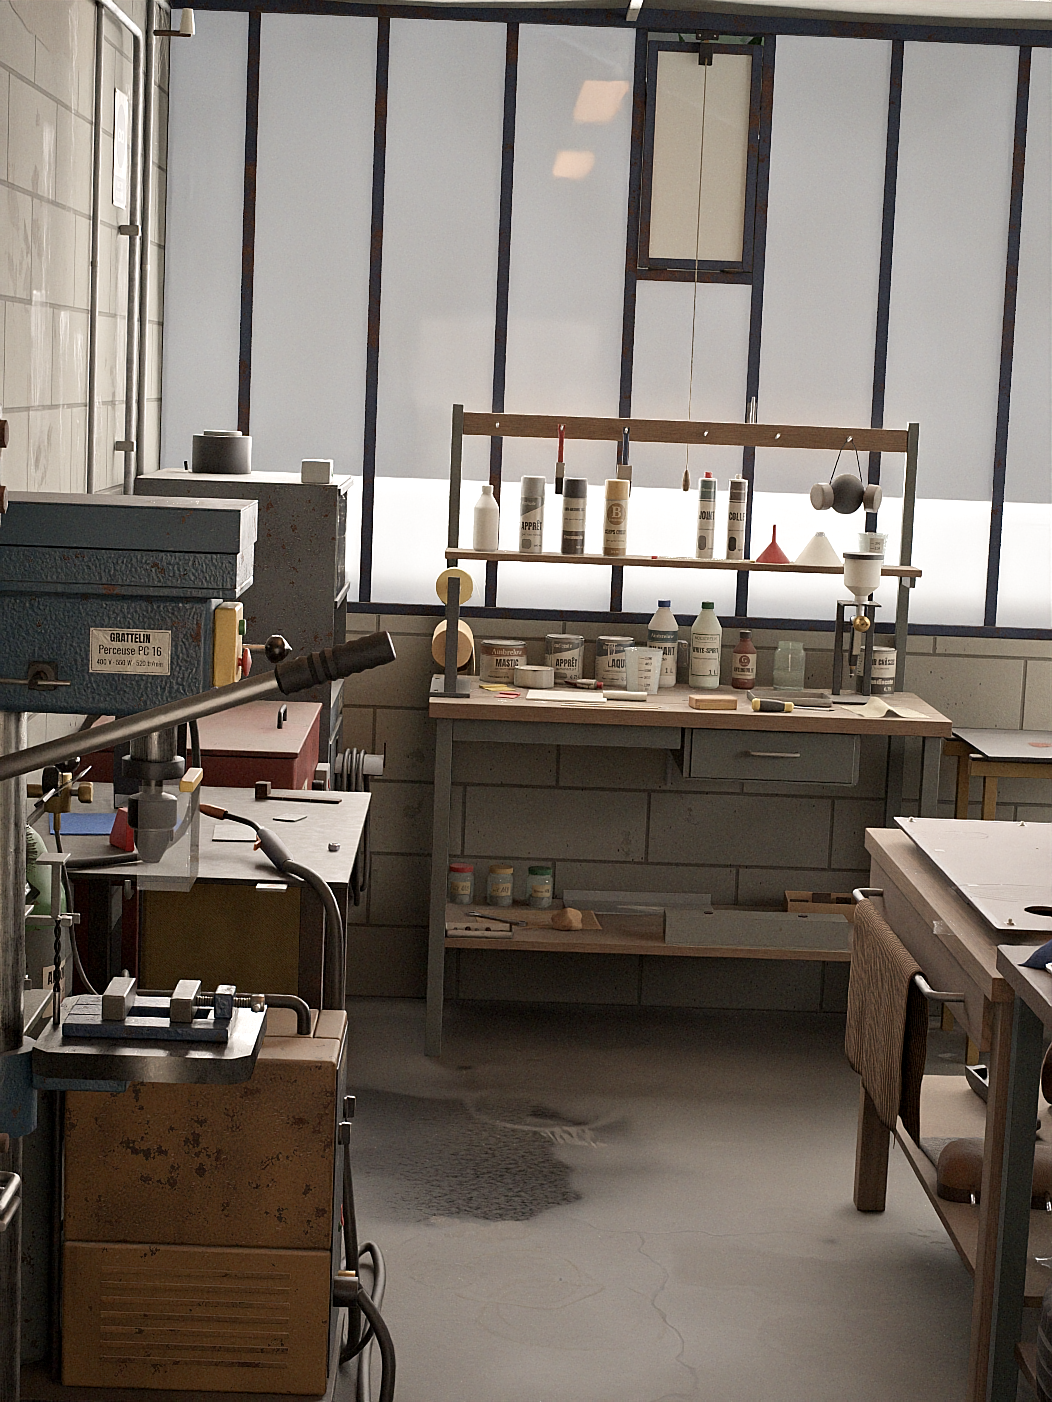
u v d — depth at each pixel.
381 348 6.589
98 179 5.297
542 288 6.575
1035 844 4.772
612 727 6.120
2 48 4.278
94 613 2.755
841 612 6.435
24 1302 3.865
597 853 6.731
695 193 6.546
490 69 6.498
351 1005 6.675
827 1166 5.451
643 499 6.651
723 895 6.751
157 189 6.370
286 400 6.603
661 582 6.681
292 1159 3.759
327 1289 3.789
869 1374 4.299
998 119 6.534
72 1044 2.788
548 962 6.768
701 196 6.547
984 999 3.926
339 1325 4.100
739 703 6.273
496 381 6.597
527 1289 4.641
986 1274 3.923
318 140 6.516
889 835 5.052
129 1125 3.748
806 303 6.590
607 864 6.735
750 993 6.788
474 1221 5.005
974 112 6.531
